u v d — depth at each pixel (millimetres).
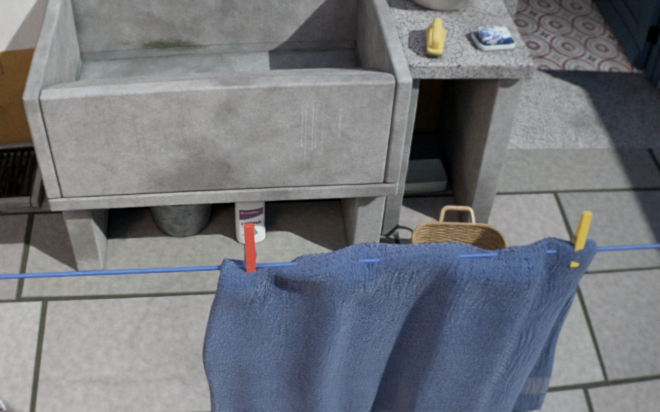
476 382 980
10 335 2835
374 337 952
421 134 3466
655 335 2744
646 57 3719
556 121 3516
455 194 3196
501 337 913
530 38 3953
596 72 3765
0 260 3063
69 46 2828
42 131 2431
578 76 3740
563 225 3108
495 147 2771
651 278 2917
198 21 2964
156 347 2793
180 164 2556
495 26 2518
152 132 2455
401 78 2344
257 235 3059
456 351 939
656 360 2672
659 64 3607
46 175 2566
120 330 2843
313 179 2625
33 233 3149
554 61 3825
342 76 2358
